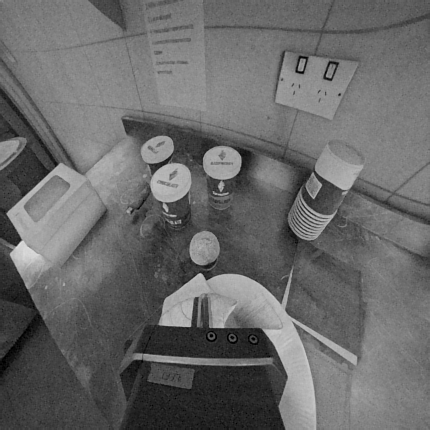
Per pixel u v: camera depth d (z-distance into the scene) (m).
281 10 0.237
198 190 0.470
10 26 0.650
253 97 0.363
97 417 0.889
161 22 0.341
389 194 0.315
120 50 0.444
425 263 0.317
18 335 0.996
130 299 0.329
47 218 0.319
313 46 0.245
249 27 0.275
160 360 0.085
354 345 0.255
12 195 0.874
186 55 0.371
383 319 0.271
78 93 0.701
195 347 0.092
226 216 0.417
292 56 0.266
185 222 0.397
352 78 0.243
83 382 0.258
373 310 0.281
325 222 0.319
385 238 0.352
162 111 0.534
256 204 0.431
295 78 0.286
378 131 0.265
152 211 0.442
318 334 0.273
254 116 0.392
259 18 0.258
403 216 0.302
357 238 0.362
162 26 0.347
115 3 0.344
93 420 0.881
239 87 0.364
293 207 0.376
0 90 0.990
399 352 0.243
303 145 0.370
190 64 0.383
